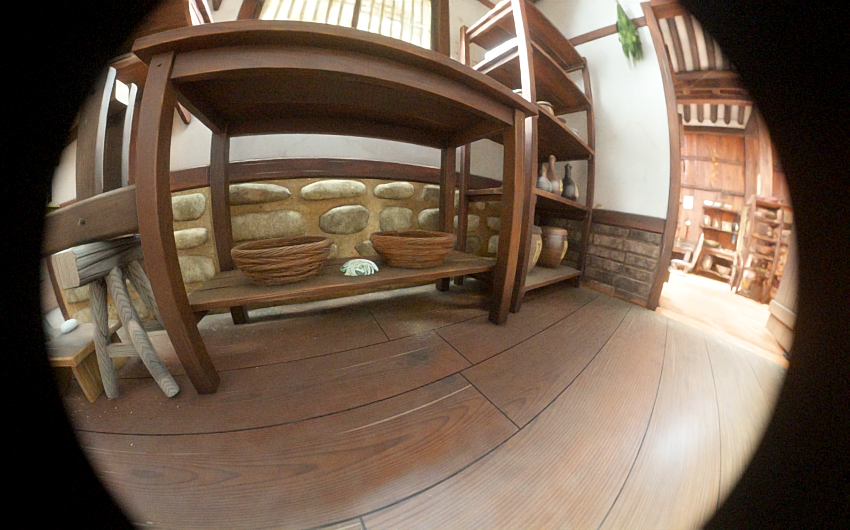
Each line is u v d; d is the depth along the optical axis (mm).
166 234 238
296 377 449
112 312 373
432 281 1187
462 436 329
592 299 974
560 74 641
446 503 209
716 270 1516
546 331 688
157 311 315
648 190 733
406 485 238
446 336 675
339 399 404
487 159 1151
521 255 768
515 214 625
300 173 725
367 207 904
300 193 747
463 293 1053
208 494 136
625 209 881
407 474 257
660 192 673
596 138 921
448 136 839
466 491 226
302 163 716
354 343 617
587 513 146
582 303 925
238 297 377
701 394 244
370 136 711
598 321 733
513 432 327
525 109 512
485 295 1032
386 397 424
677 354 428
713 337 440
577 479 206
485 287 1147
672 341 504
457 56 850
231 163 574
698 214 1842
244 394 359
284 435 292
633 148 740
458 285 1168
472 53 878
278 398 375
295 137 678
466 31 713
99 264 146
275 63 235
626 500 136
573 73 867
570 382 436
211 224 600
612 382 402
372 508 197
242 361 462
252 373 429
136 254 263
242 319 645
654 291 772
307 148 716
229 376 397
